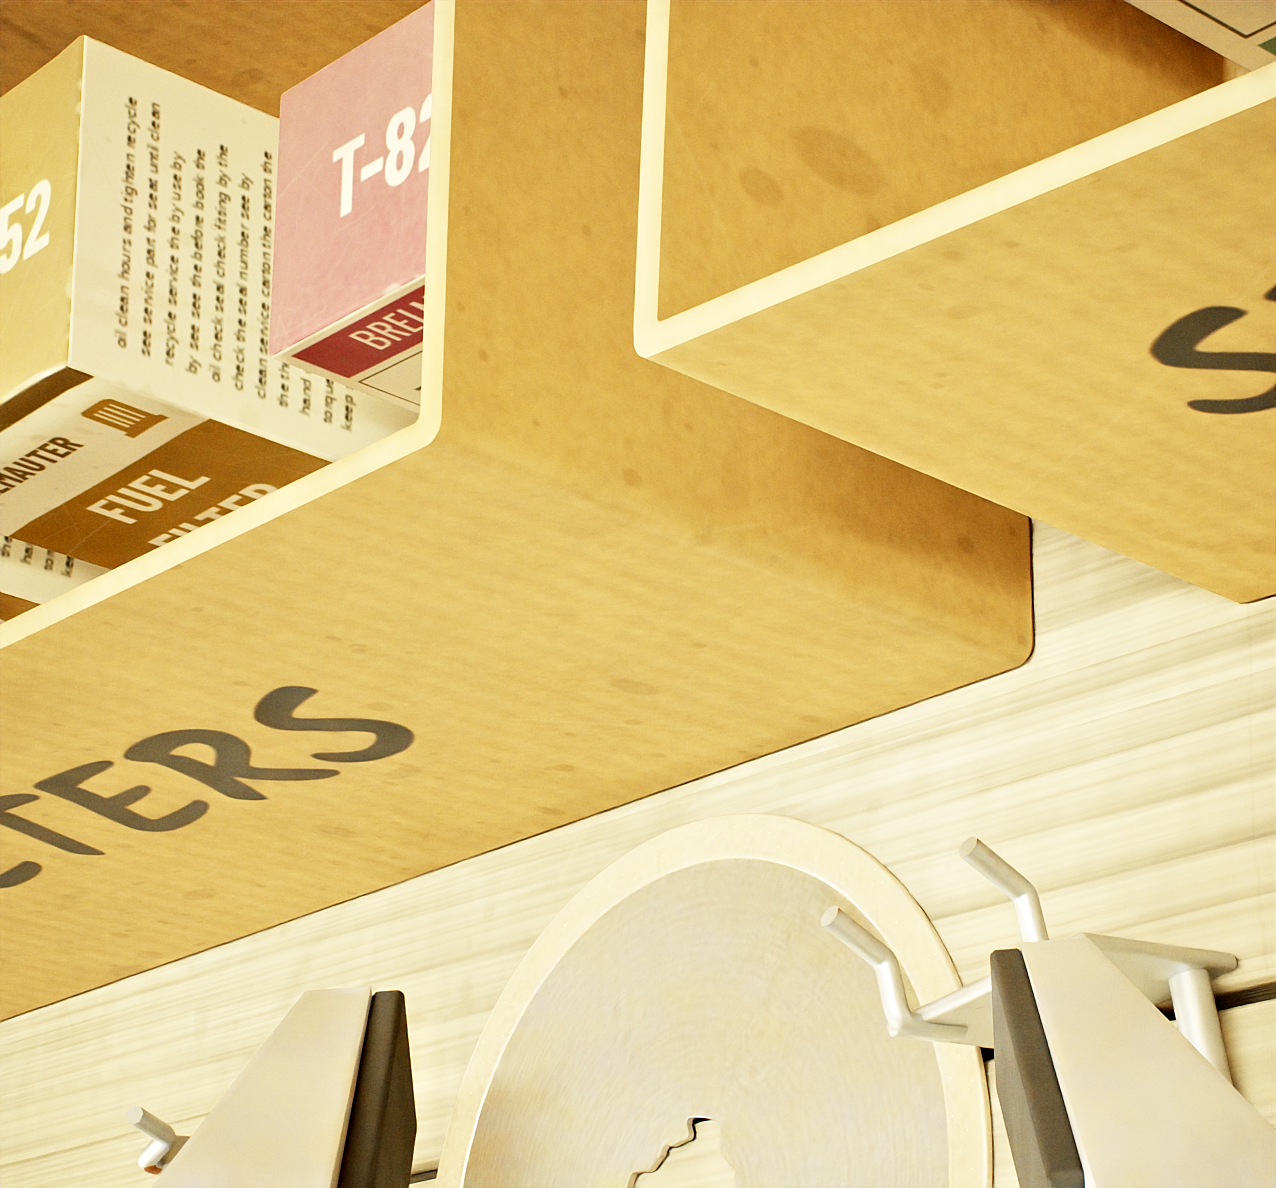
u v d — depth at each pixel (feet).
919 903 1.741
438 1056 1.991
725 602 1.655
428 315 1.515
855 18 1.530
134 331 1.884
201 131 1.963
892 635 1.691
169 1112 2.173
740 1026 1.805
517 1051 1.932
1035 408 1.432
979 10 1.591
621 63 1.635
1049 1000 0.685
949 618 1.687
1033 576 1.742
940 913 1.728
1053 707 1.708
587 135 1.605
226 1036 2.149
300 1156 0.637
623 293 1.593
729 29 1.472
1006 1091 0.697
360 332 1.829
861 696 1.767
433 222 1.531
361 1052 0.691
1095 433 1.454
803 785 1.825
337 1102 0.660
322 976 2.092
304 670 1.741
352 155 1.846
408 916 2.045
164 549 1.624
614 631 1.690
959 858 1.729
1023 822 1.703
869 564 1.657
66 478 1.968
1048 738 1.705
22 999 2.290
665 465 1.580
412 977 2.027
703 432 1.604
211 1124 0.654
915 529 1.687
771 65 1.485
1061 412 1.435
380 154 1.827
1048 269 1.313
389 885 2.067
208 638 1.703
